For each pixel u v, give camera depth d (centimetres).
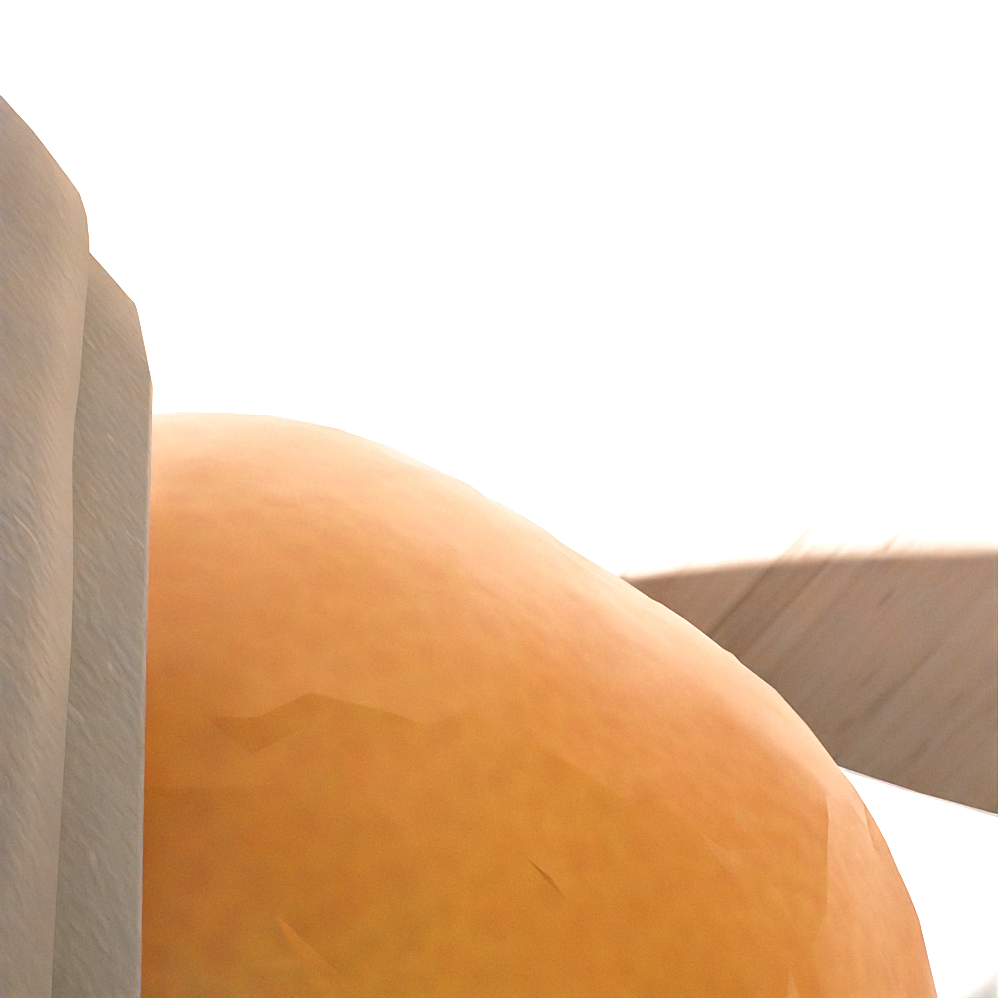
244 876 6.9
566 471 18.6
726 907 7.7
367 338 18.0
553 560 8.7
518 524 8.8
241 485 8.1
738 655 19.5
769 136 17.3
